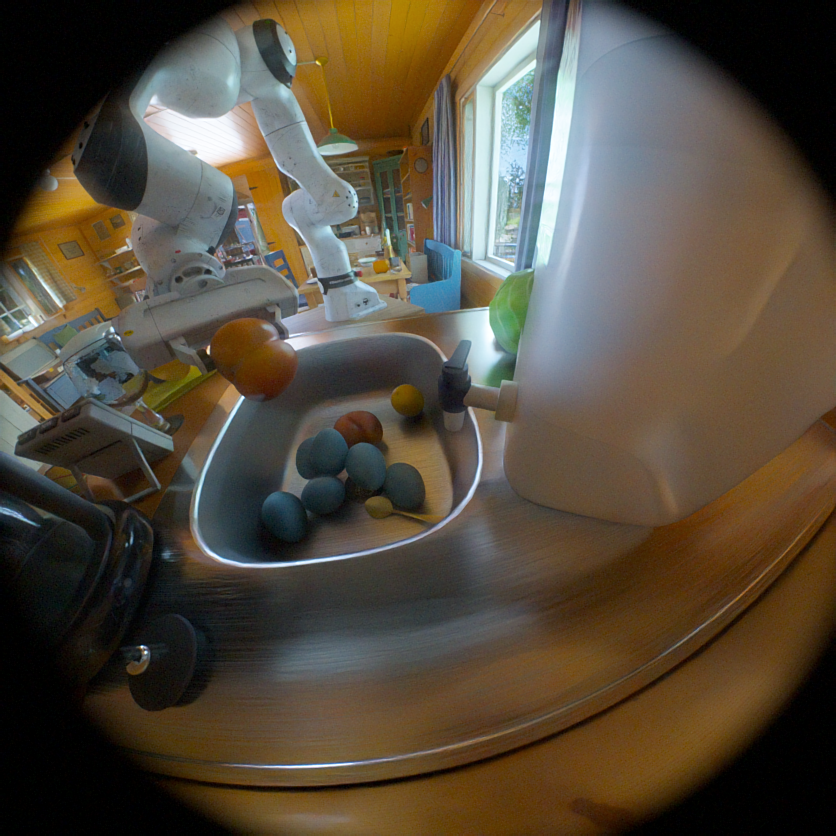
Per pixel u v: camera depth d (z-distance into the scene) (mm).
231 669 110
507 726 94
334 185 474
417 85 1354
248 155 2226
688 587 130
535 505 192
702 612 116
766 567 124
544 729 89
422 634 132
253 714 94
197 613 132
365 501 358
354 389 513
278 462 387
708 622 110
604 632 122
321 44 777
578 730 86
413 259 2158
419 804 60
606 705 92
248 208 4169
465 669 117
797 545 125
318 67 979
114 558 121
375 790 72
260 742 84
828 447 191
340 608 143
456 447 368
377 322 487
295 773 75
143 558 142
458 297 1752
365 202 3051
